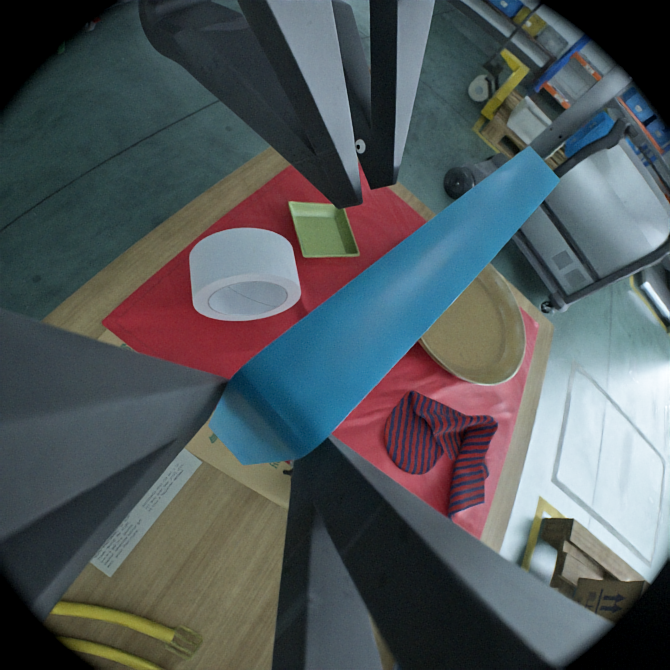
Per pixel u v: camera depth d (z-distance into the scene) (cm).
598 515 160.2
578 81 364.5
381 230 54.4
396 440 42.3
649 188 132.9
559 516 148.6
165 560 29.0
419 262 8.0
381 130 10.1
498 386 53.2
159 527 29.8
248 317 39.2
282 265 32.3
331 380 6.2
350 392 6.2
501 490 46.7
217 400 6.8
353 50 10.0
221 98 8.7
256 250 31.1
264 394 5.8
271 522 33.8
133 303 35.5
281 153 9.7
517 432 51.7
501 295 58.7
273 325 41.2
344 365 6.4
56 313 32.1
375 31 8.5
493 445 48.7
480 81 252.5
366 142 10.7
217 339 37.9
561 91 362.8
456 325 52.8
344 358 6.4
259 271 30.5
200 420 6.3
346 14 9.9
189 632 27.4
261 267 30.7
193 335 36.9
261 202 46.8
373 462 40.4
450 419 42.4
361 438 40.8
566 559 123.8
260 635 29.7
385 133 10.1
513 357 54.1
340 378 6.3
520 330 56.2
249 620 29.9
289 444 6.0
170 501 30.9
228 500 33.0
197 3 8.0
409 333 7.2
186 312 37.5
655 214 135.3
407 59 8.8
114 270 35.9
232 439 9.8
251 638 29.3
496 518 44.8
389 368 6.7
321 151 8.9
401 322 7.2
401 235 55.9
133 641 25.5
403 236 56.0
